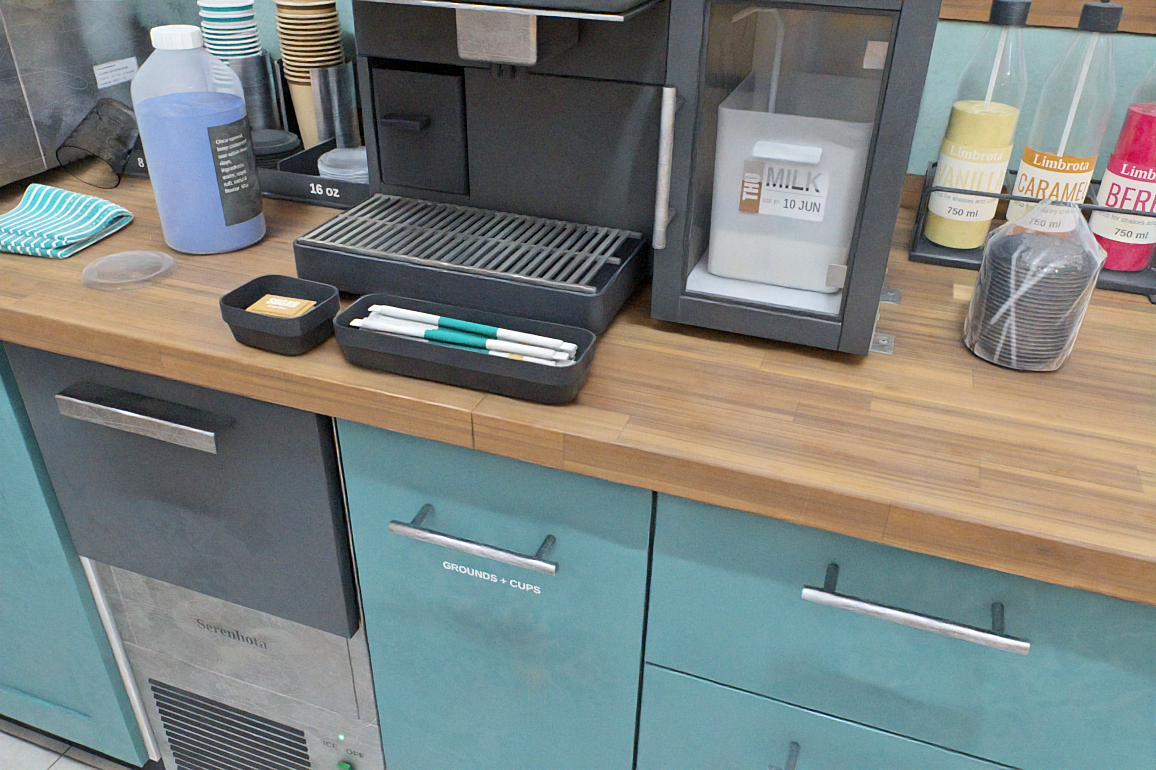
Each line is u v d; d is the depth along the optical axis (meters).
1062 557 0.650
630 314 0.940
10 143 1.178
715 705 0.881
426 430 0.801
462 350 0.773
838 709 0.828
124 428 0.932
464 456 0.835
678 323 0.924
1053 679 0.733
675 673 0.879
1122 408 0.800
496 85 0.944
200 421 0.908
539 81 0.927
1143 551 0.635
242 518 0.992
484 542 0.881
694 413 0.778
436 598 0.946
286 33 1.285
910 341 0.901
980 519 0.662
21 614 1.284
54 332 0.910
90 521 1.097
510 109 0.952
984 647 0.740
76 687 1.335
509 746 1.027
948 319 0.945
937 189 1.028
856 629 0.777
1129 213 0.973
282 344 0.836
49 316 0.908
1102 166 1.146
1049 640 0.716
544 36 0.805
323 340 0.877
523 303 0.860
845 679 0.808
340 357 0.849
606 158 0.942
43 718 1.405
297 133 1.419
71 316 0.909
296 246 0.921
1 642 1.347
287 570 1.010
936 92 1.170
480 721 1.023
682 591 0.824
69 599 1.203
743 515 0.759
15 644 1.335
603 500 0.803
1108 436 0.760
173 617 1.178
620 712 0.934
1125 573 0.639
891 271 1.051
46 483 1.106
